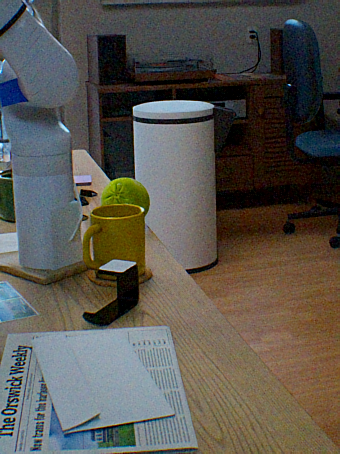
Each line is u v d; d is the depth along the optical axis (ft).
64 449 2.270
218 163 13.694
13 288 3.682
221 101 13.742
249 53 15.136
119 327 3.231
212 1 14.577
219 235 12.733
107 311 3.360
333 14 15.490
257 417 2.480
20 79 3.625
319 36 15.479
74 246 3.930
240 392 2.653
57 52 3.693
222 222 13.469
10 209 4.819
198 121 10.717
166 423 2.423
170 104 11.044
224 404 2.573
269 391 2.653
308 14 15.345
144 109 10.801
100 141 13.133
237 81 13.589
